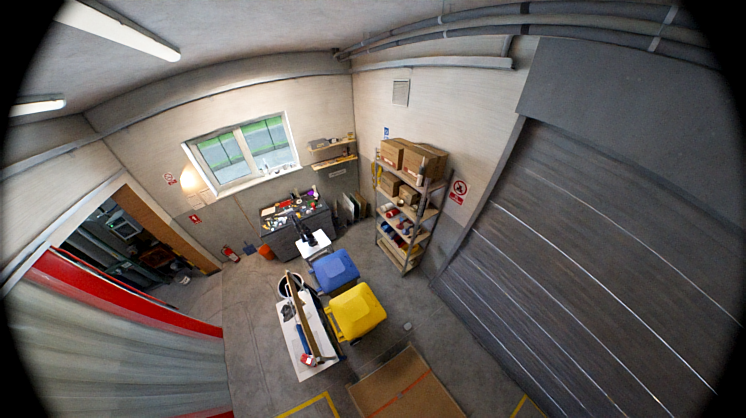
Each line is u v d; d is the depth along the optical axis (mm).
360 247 3251
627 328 496
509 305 1387
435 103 1322
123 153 1002
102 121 701
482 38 728
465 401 1437
